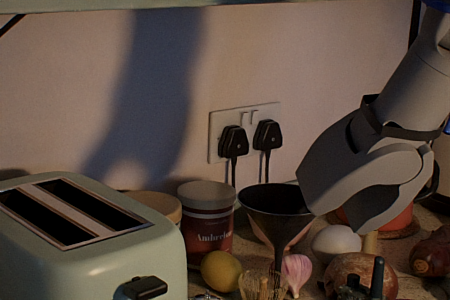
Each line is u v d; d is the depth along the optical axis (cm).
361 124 71.8
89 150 103.8
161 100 109.5
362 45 135.5
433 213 134.0
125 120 106.3
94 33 99.6
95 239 71.2
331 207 72.0
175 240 73.7
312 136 133.1
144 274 70.7
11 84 93.8
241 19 115.5
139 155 109.5
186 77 111.4
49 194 82.4
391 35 140.2
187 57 110.6
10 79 93.6
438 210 133.8
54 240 70.6
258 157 125.6
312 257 113.9
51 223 78.6
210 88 115.0
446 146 132.9
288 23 122.1
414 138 68.3
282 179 130.9
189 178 116.9
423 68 65.4
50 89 97.5
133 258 69.8
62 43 96.9
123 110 105.7
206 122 116.2
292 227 88.6
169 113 111.1
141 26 104.0
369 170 68.9
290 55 124.3
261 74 121.2
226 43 114.7
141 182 111.0
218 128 116.8
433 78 65.2
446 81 65.1
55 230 78.1
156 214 78.3
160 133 111.0
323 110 133.2
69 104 99.9
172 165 114.0
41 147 98.8
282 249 93.0
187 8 108.3
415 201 129.2
